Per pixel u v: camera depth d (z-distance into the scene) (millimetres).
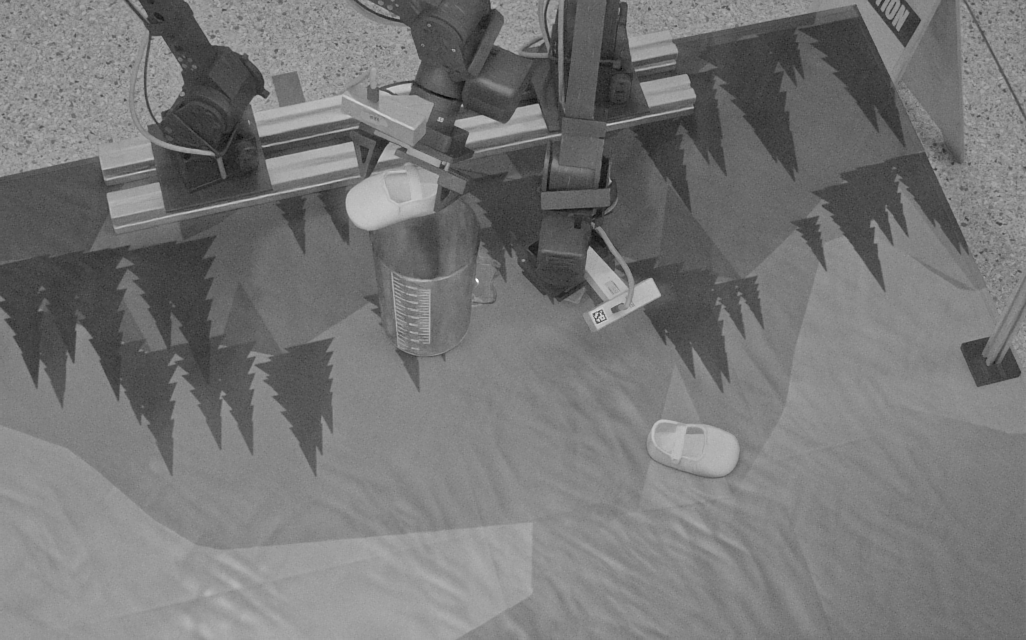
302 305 2404
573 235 2196
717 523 2275
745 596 2229
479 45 1999
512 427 2329
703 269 2451
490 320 2403
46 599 2197
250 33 3758
